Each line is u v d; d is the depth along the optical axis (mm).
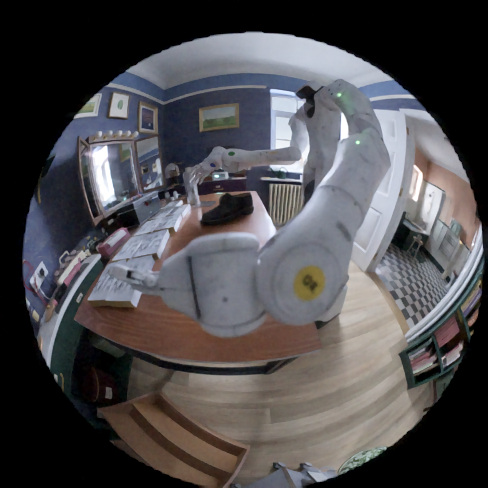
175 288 133
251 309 121
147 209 814
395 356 569
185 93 733
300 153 504
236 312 113
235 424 423
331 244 106
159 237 436
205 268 111
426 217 1570
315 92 205
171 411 408
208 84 693
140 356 409
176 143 1311
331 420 366
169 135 1193
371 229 1197
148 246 391
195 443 219
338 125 279
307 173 532
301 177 1680
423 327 464
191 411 458
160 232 468
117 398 240
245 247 114
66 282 202
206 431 326
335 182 125
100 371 278
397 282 1226
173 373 656
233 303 113
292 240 102
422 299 904
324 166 386
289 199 1881
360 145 115
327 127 299
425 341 336
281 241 106
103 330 170
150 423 198
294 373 701
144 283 145
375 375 526
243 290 116
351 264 1542
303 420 418
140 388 479
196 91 753
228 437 336
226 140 1402
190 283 127
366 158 113
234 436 346
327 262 104
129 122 478
